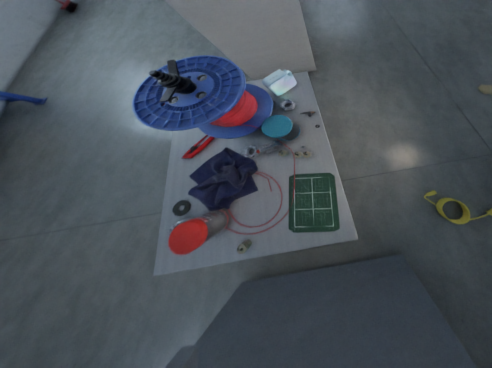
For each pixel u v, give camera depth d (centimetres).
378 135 123.5
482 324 79.7
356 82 145.3
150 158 129.2
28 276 101.9
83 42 200.0
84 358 84.9
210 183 47.8
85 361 84.4
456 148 115.3
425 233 96.4
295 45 117.4
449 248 92.7
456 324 80.4
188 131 57.3
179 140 56.1
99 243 106.7
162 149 131.8
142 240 105.6
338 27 177.5
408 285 69.6
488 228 95.2
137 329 88.1
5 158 139.0
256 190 47.3
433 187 106.1
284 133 42.8
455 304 83.3
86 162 131.9
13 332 91.3
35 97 166.7
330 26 179.1
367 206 104.4
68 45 199.7
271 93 61.5
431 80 140.4
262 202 46.0
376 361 46.6
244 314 69.5
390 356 47.2
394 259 87.0
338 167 115.8
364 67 151.7
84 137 142.0
